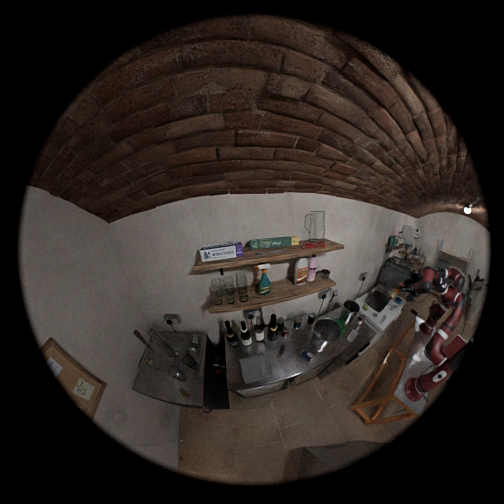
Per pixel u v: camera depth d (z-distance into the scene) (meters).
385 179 0.473
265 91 0.147
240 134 0.293
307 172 0.534
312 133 0.290
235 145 0.349
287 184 0.625
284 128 0.283
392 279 1.025
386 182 0.504
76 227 0.213
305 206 0.755
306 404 0.558
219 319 0.923
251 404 0.650
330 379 0.770
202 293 0.813
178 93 0.103
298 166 0.490
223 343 1.054
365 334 0.670
